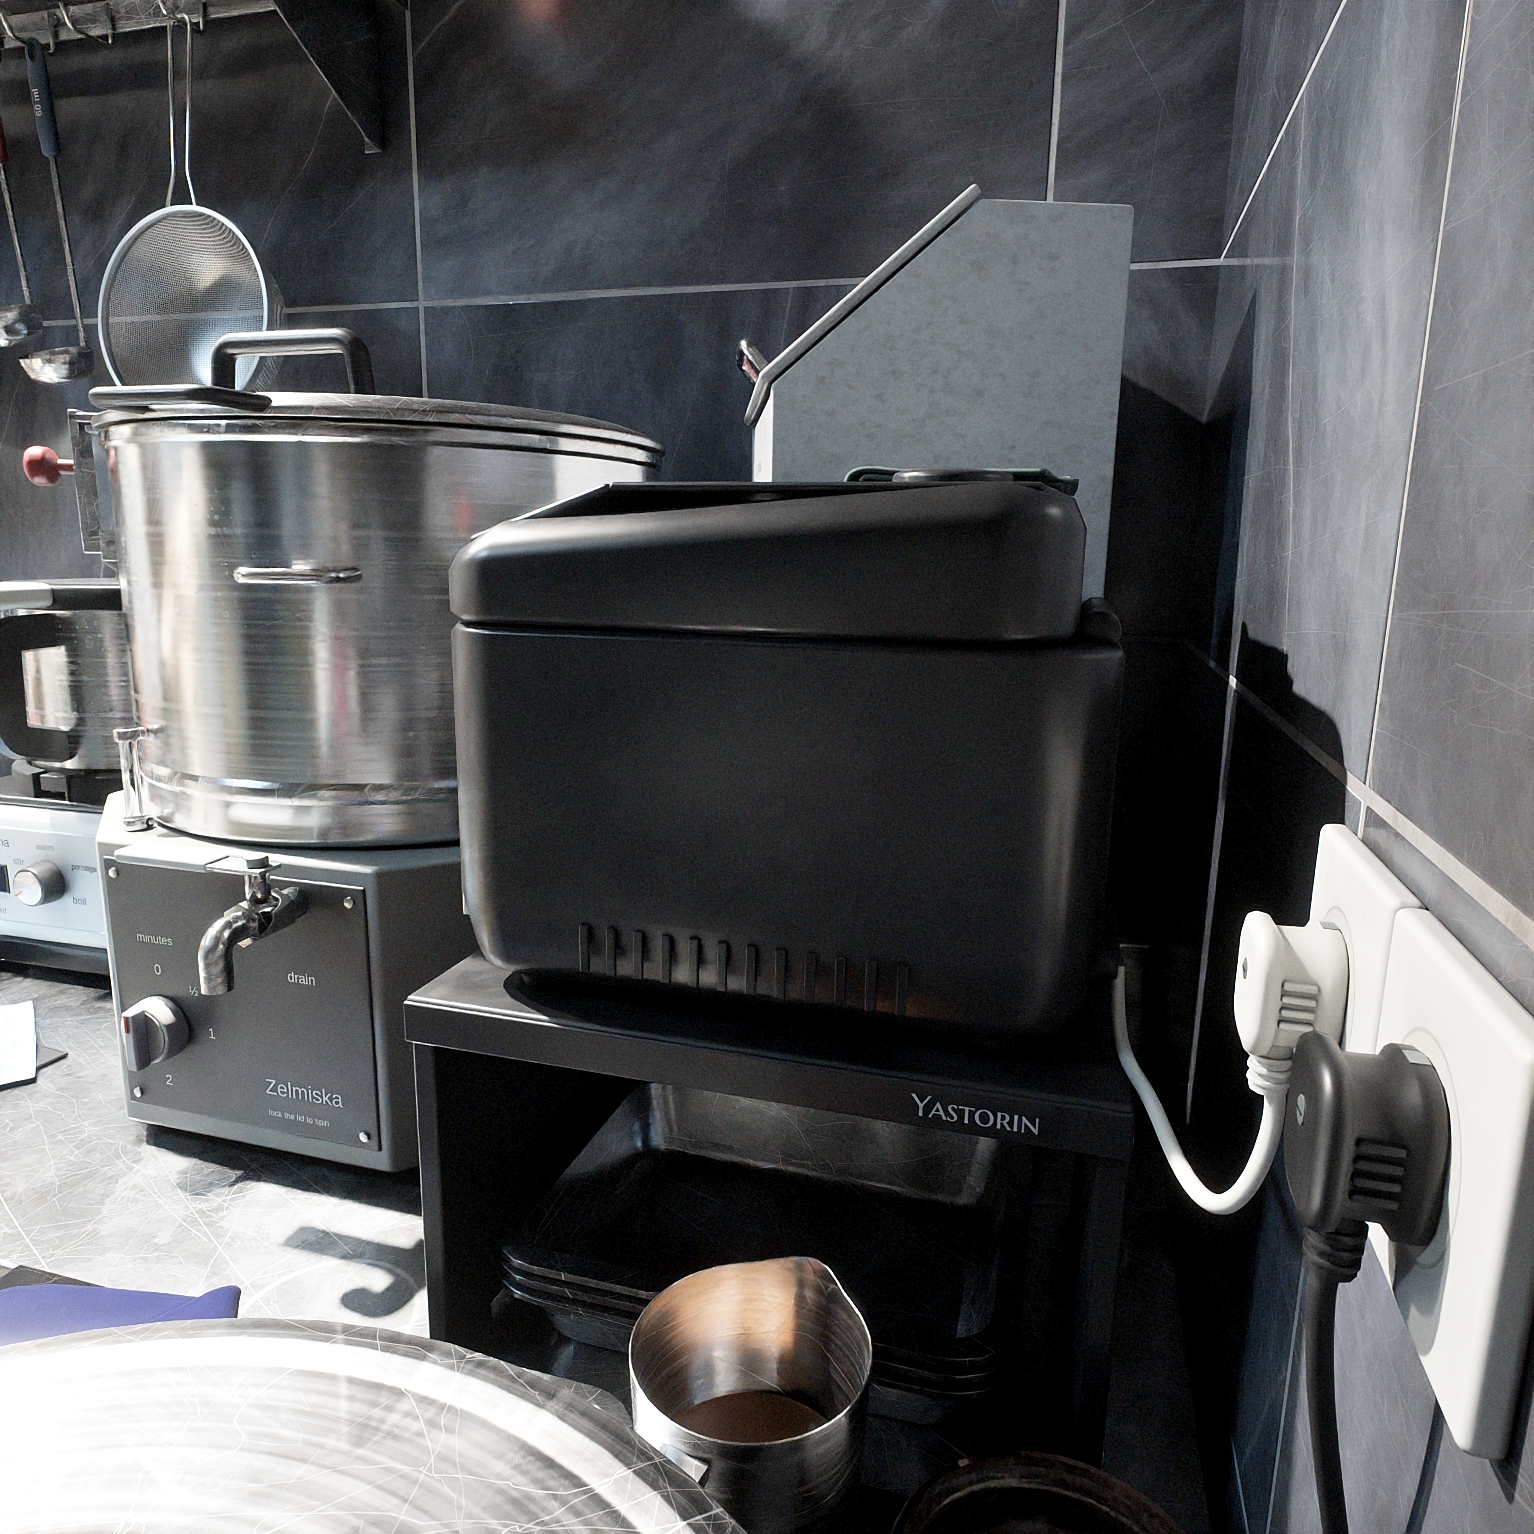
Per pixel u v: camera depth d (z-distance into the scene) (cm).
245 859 59.9
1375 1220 22.5
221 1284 58.3
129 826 68.8
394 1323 55.6
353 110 98.1
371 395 62.1
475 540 45.0
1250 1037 30.6
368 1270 59.6
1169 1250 62.5
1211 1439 50.4
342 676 63.1
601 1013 47.2
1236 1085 50.8
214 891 65.6
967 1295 55.7
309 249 107.2
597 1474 27.3
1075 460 66.5
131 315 104.3
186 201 110.2
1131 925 96.7
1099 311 64.8
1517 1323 19.3
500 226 101.1
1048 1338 55.4
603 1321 52.5
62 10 97.6
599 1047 45.9
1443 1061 22.1
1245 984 31.7
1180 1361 54.0
